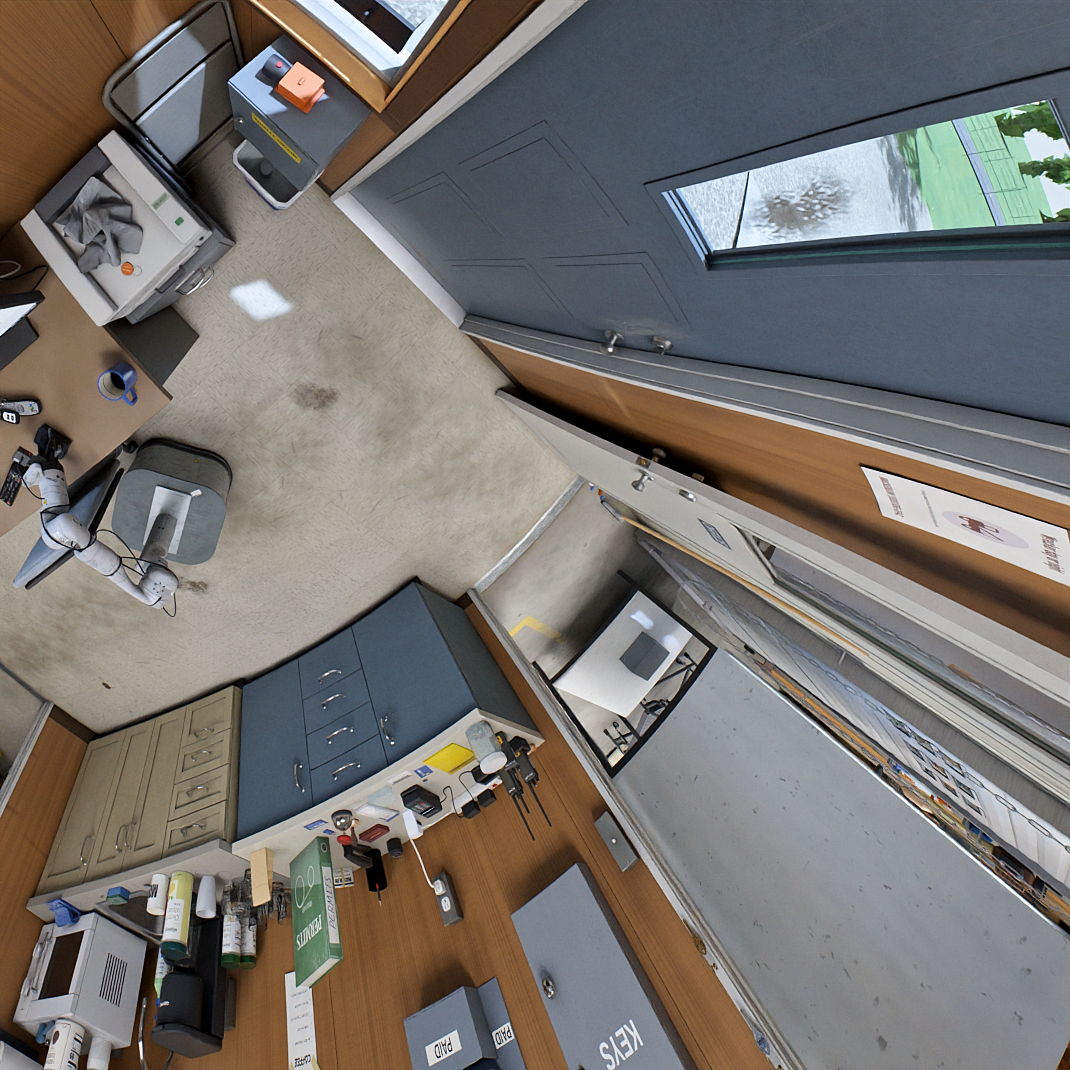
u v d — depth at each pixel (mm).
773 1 153
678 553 897
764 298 289
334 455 1520
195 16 987
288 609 1292
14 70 641
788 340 257
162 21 896
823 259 186
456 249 1260
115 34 801
